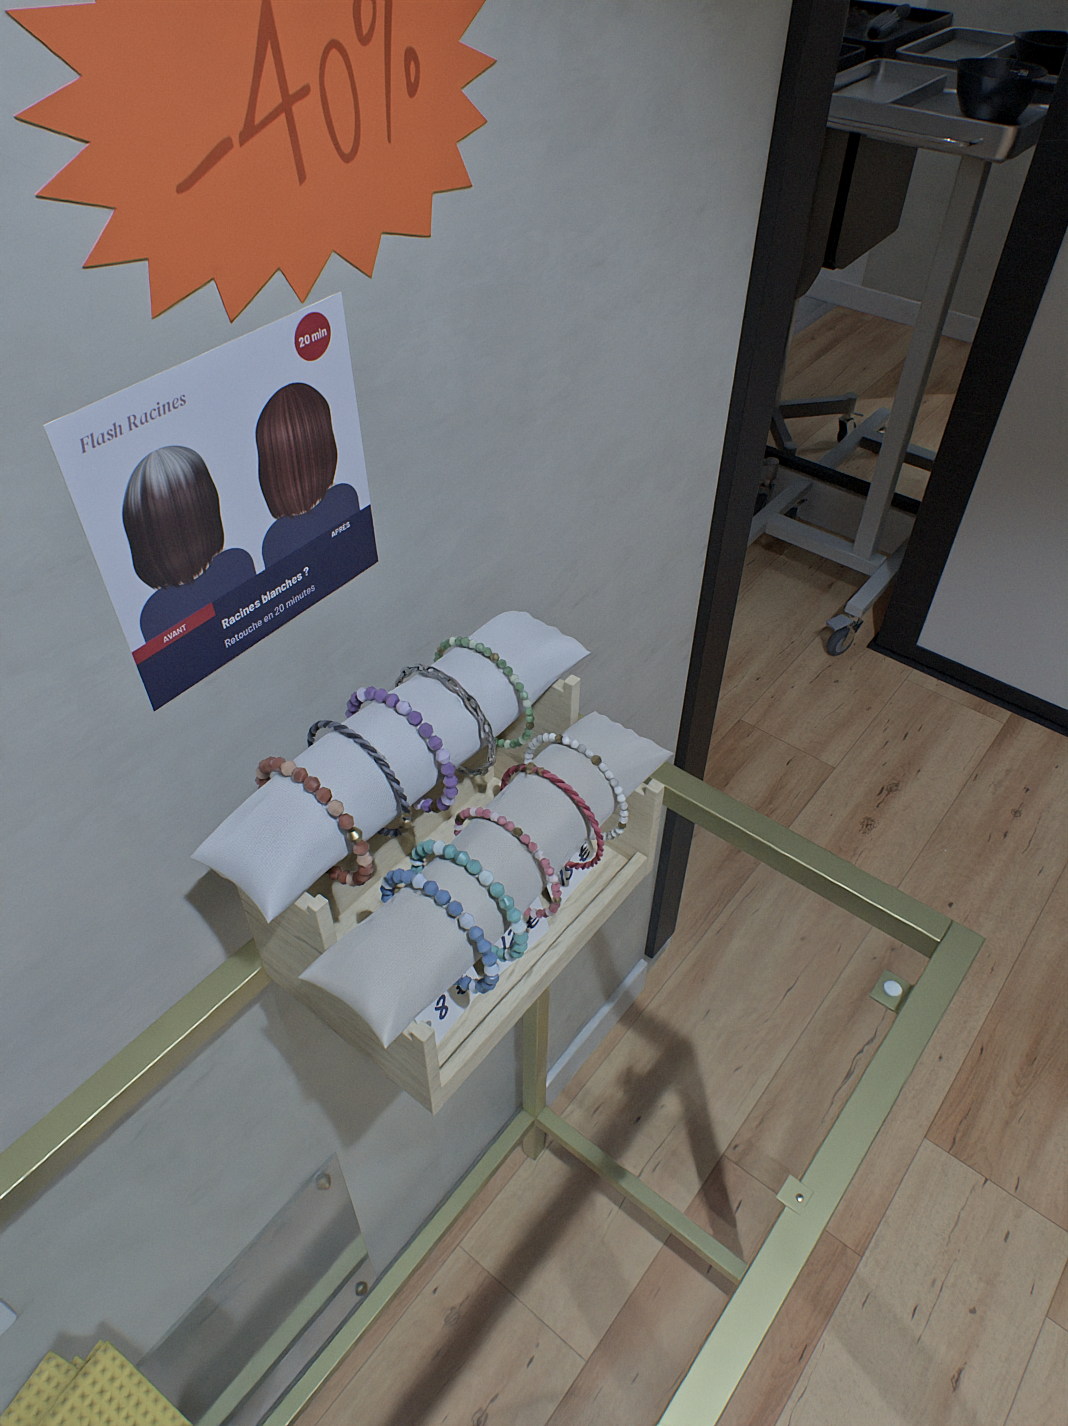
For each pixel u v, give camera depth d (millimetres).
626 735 564
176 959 575
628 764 549
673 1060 1374
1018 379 1554
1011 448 1618
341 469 502
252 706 530
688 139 614
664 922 1363
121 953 535
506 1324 1146
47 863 466
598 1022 1336
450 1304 1160
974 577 1784
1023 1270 1188
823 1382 1107
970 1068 1367
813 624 2046
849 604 1902
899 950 1499
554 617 752
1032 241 1434
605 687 886
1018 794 1720
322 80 397
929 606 1868
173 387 405
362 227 445
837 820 1678
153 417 404
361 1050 530
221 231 391
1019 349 1524
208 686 498
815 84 677
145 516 422
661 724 1043
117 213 356
